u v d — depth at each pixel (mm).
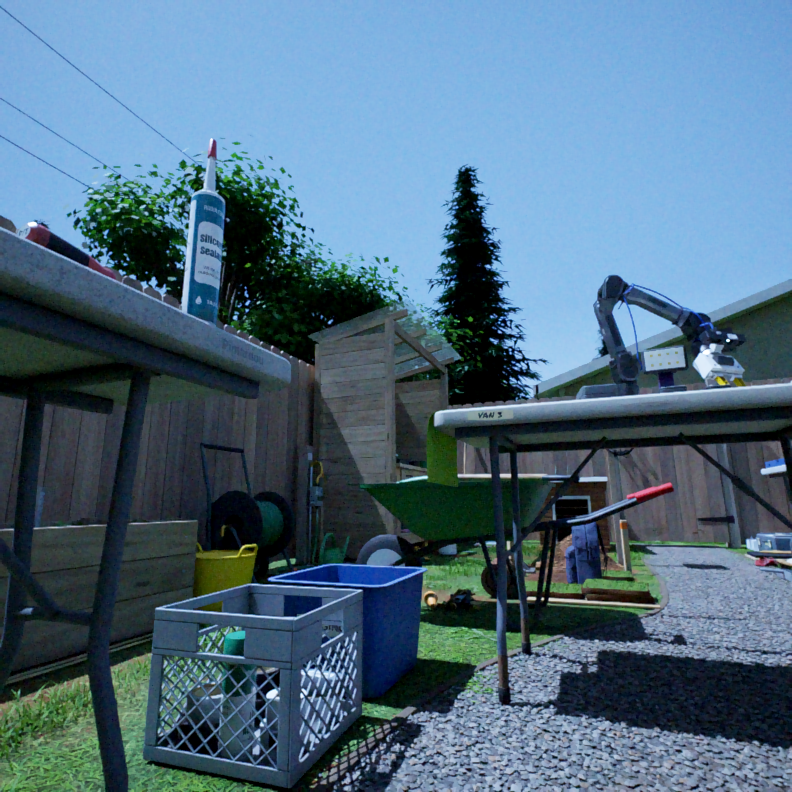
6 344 641
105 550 658
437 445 1476
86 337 561
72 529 1688
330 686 1026
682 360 1573
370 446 4283
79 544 1707
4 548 626
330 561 3142
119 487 673
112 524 664
